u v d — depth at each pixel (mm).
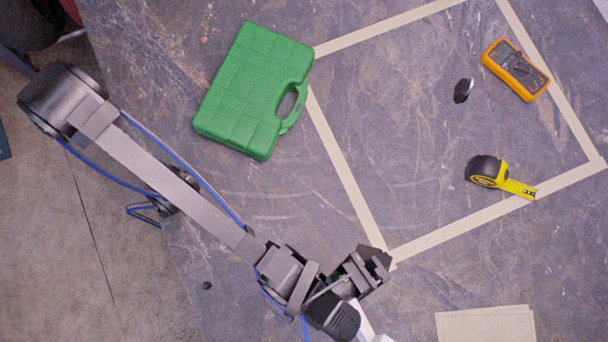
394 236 1120
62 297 1777
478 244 1126
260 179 1136
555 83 1234
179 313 1785
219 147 1149
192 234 1098
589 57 1257
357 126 1179
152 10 1224
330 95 1195
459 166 1168
